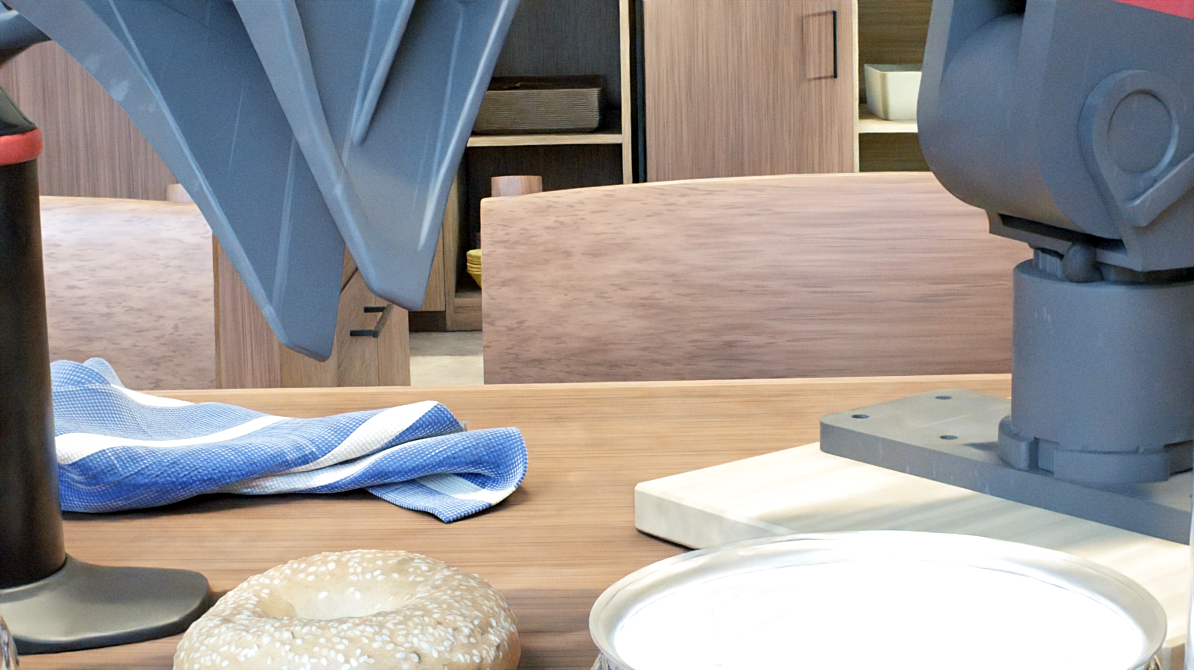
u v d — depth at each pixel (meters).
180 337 1.044
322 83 0.457
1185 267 0.618
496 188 1.052
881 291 1.054
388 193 0.461
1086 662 0.464
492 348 1.036
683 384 0.902
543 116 4.767
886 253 1.054
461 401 0.880
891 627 0.490
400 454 0.737
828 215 1.053
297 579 0.571
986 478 0.664
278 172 0.493
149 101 0.480
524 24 5.271
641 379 1.049
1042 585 0.463
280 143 0.497
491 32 0.475
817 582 0.484
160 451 0.722
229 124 0.488
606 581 0.644
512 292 1.037
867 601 0.488
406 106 0.471
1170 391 0.635
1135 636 0.438
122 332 1.051
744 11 4.746
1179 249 0.616
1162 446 0.638
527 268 1.038
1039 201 0.615
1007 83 0.617
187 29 0.491
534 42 5.279
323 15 0.462
